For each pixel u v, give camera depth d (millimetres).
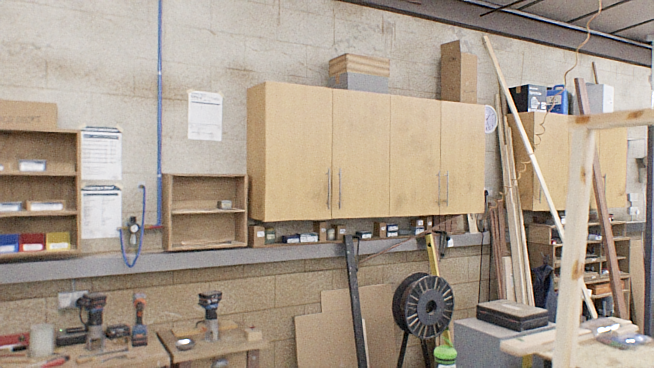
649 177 4774
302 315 3450
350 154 3240
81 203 2751
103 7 2788
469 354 2950
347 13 3583
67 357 2336
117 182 2840
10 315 2596
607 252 4289
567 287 2363
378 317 3717
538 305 4198
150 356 2417
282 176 3003
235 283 3204
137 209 2899
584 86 4466
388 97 3382
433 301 3420
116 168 2835
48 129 2474
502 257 4217
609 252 4278
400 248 3736
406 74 3859
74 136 2721
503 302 3157
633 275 5325
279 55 3326
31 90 2624
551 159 4247
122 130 2848
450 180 3677
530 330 2885
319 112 3120
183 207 3024
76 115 2732
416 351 3963
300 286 3438
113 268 2748
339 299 3571
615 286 4248
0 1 2547
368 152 3310
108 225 2820
